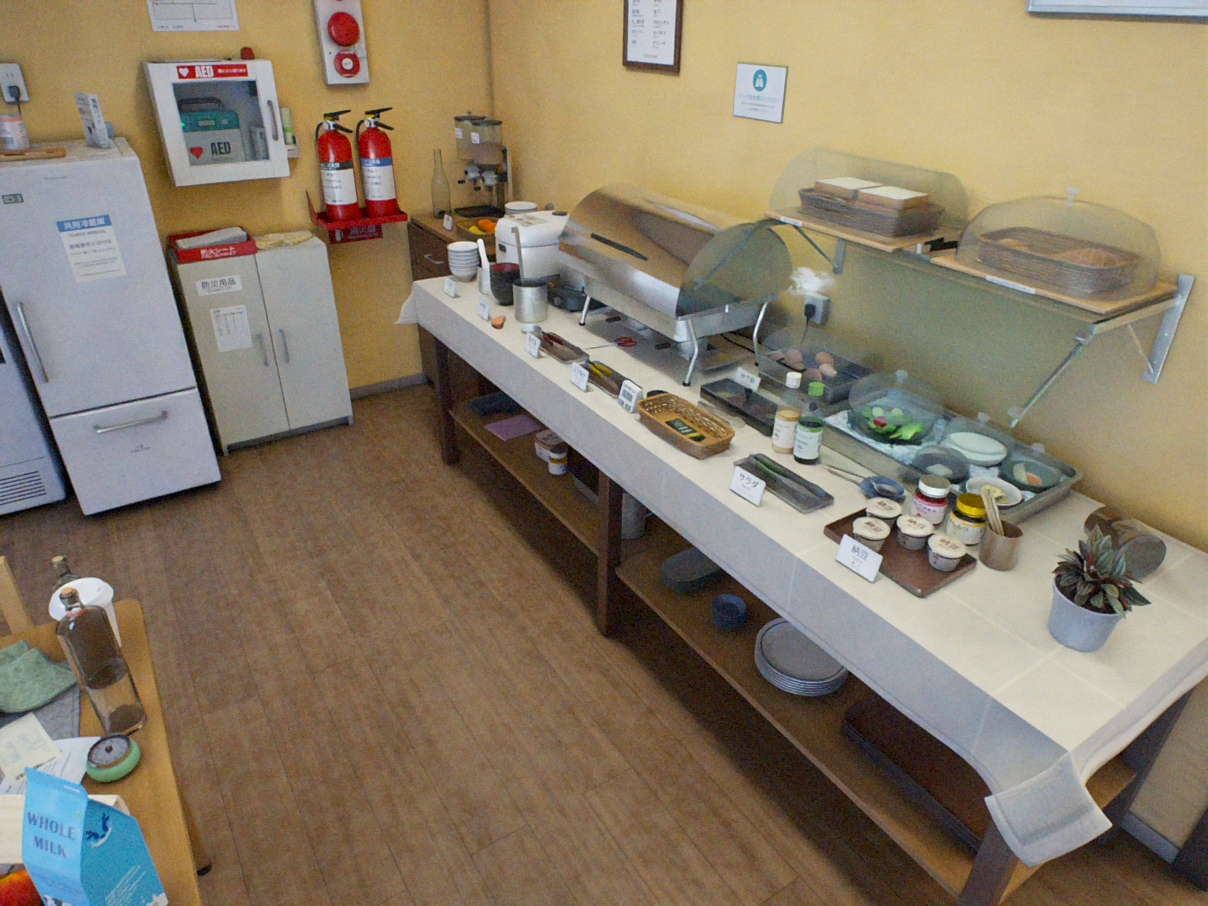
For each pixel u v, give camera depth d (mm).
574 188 3204
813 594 1482
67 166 2378
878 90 1909
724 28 2281
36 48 2643
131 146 2916
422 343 3847
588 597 2571
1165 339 1511
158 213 3058
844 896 1702
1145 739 1653
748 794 1927
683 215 2110
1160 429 1566
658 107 2626
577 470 2642
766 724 2120
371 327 3746
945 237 1682
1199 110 1370
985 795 1574
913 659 1307
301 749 2021
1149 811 1790
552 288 2718
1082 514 1635
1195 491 1539
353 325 3692
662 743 2060
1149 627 1329
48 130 2757
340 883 1709
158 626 2411
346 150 3177
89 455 2757
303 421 3439
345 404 3516
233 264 3014
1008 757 1193
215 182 2962
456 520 2944
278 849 1775
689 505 1762
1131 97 1455
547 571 2686
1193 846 1706
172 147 2836
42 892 847
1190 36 1351
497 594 2576
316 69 3154
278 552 2752
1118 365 1603
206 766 1967
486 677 2255
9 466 2817
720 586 2225
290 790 1913
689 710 2160
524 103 3366
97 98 2559
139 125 2902
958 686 1241
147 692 1247
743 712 2156
